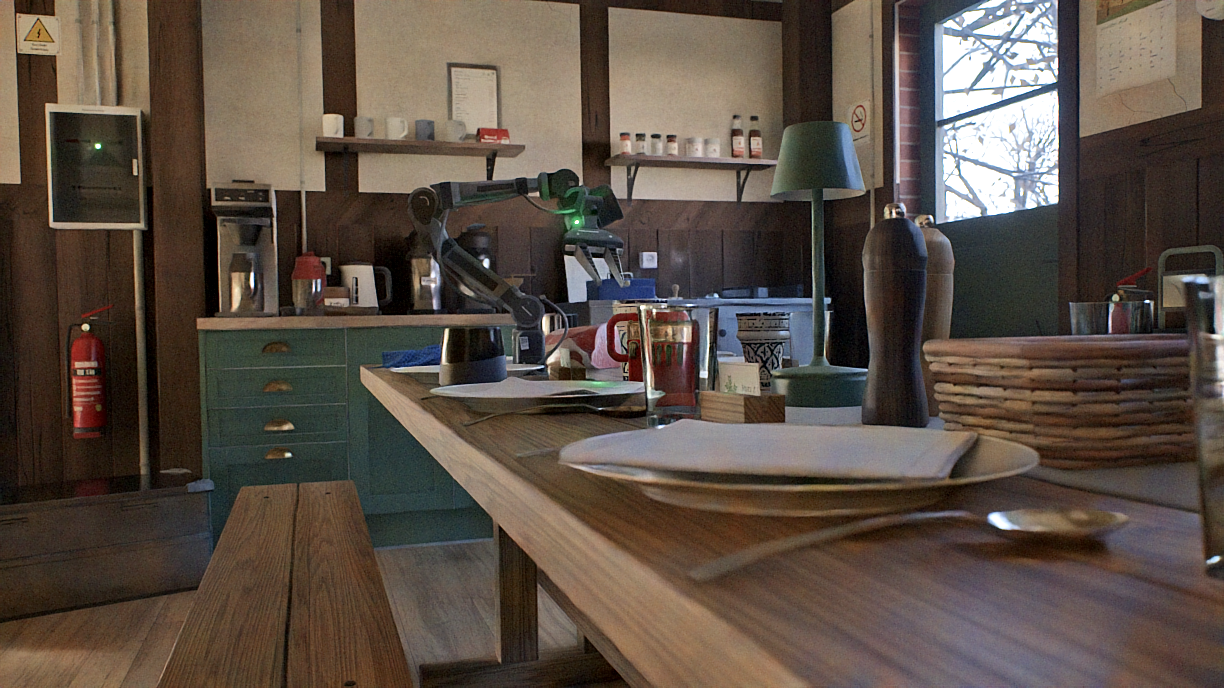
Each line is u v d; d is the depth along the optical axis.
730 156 4.675
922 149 4.177
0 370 3.761
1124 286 2.854
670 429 0.648
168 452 3.783
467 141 4.288
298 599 1.417
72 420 3.839
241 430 3.495
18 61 3.750
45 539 2.929
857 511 0.478
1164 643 0.287
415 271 3.985
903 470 0.453
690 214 4.619
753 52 4.699
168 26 3.747
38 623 2.849
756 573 0.375
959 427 0.690
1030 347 0.604
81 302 3.839
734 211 4.688
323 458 3.577
